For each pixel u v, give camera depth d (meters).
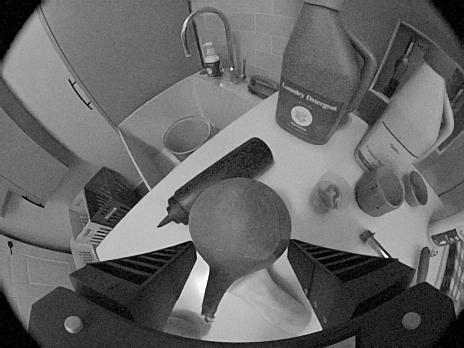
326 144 0.281
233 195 0.083
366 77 0.140
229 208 0.078
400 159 0.158
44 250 0.546
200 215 0.083
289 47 0.166
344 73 0.140
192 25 0.509
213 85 0.641
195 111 0.890
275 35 0.371
